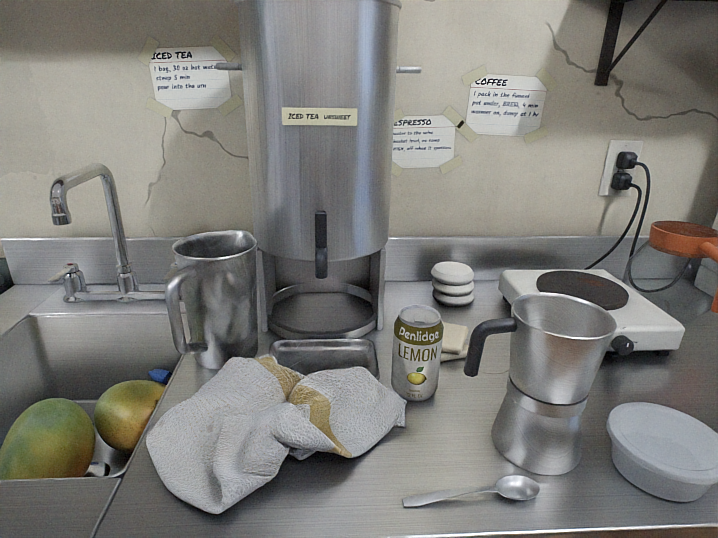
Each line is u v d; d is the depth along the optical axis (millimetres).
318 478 520
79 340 882
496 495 503
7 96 862
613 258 1026
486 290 983
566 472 534
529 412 521
